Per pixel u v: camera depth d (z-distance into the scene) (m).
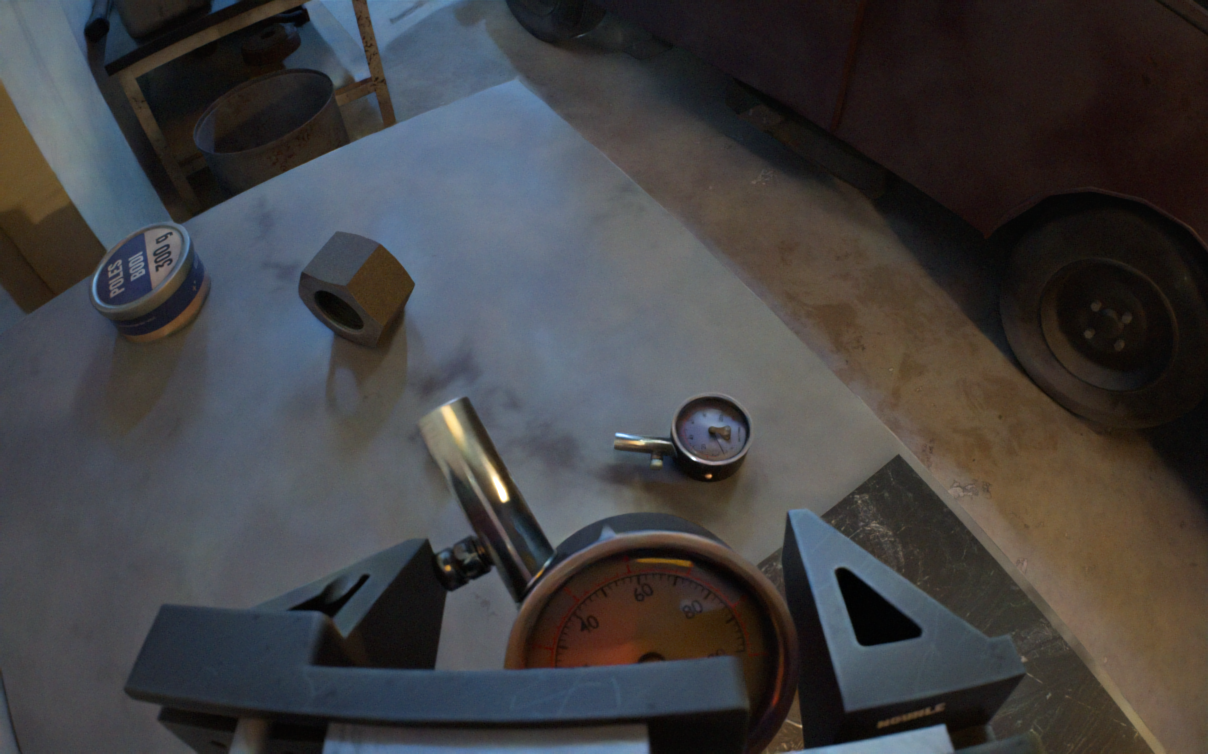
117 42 1.380
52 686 0.319
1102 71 0.911
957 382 1.506
